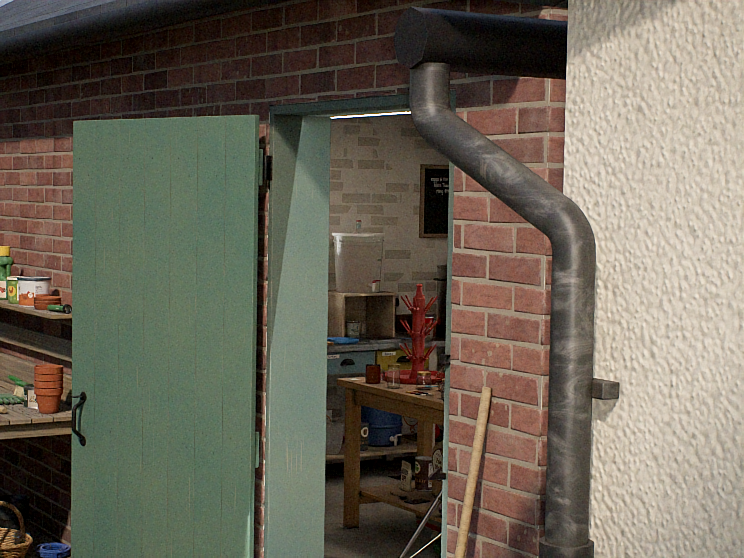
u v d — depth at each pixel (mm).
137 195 5134
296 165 4810
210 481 4914
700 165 2019
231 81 5003
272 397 4814
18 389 6549
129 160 5159
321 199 4868
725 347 1985
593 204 2211
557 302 2152
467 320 3850
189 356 4968
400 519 8036
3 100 7082
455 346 3899
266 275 4808
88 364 5364
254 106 4856
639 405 2132
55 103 6477
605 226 2189
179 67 5361
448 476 3934
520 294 3655
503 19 2405
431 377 7890
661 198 2086
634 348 2139
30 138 6767
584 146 2226
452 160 2302
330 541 7501
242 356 4784
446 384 3945
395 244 9812
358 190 9631
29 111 6768
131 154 5150
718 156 1990
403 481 7851
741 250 1957
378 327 9542
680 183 2053
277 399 4825
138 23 4959
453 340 3907
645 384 2120
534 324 3611
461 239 3870
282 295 4811
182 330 4989
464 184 3854
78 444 5422
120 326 5225
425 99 2337
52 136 6517
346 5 4345
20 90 6876
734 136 1965
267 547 4841
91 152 5310
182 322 4988
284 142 4780
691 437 2043
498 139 3725
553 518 2169
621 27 2151
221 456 4872
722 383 1991
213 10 4500
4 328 7003
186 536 5010
